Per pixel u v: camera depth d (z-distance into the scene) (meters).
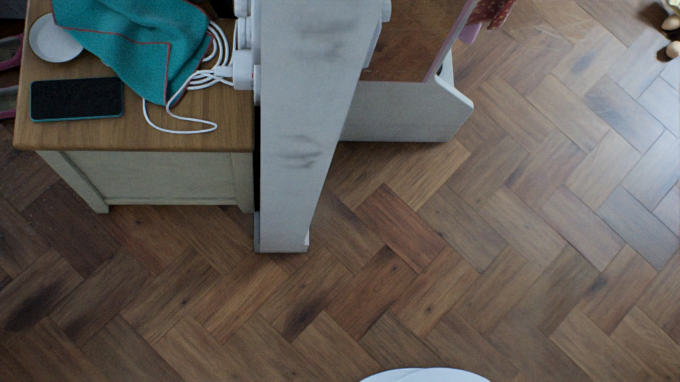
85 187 1.515
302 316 1.749
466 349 1.778
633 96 2.026
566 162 1.946
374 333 1.760
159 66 1.251
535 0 2.068
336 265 1.793
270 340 1.725
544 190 1.916
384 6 0.695
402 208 1.854
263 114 0.836
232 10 1.300
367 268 1.801
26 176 1.755
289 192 1.198
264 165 1.039
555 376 1.789
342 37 0.650
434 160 1.900
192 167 1.429
